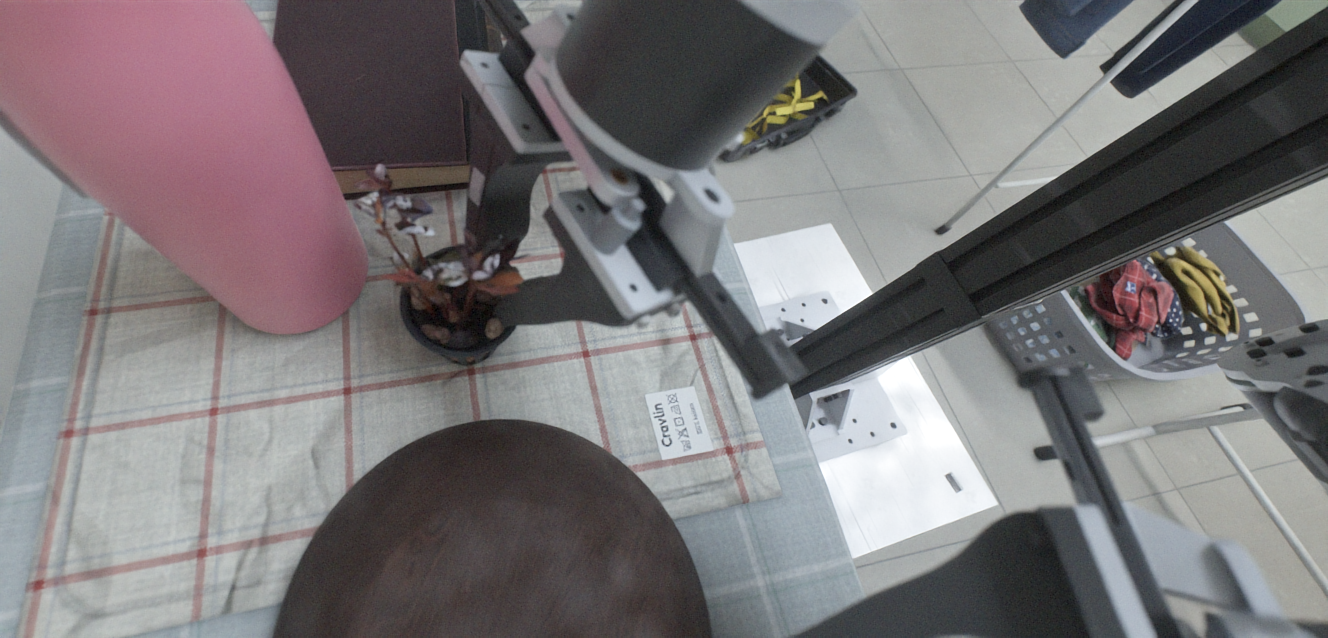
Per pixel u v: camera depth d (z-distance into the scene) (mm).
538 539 186
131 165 139
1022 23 1950
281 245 194
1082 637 118
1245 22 974
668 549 208
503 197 205
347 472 236
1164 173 296
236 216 170
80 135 130
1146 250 337
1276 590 1121
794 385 682
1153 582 121
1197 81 1890
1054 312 1168
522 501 191
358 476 236
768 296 788
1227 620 108
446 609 174
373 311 271
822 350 602
